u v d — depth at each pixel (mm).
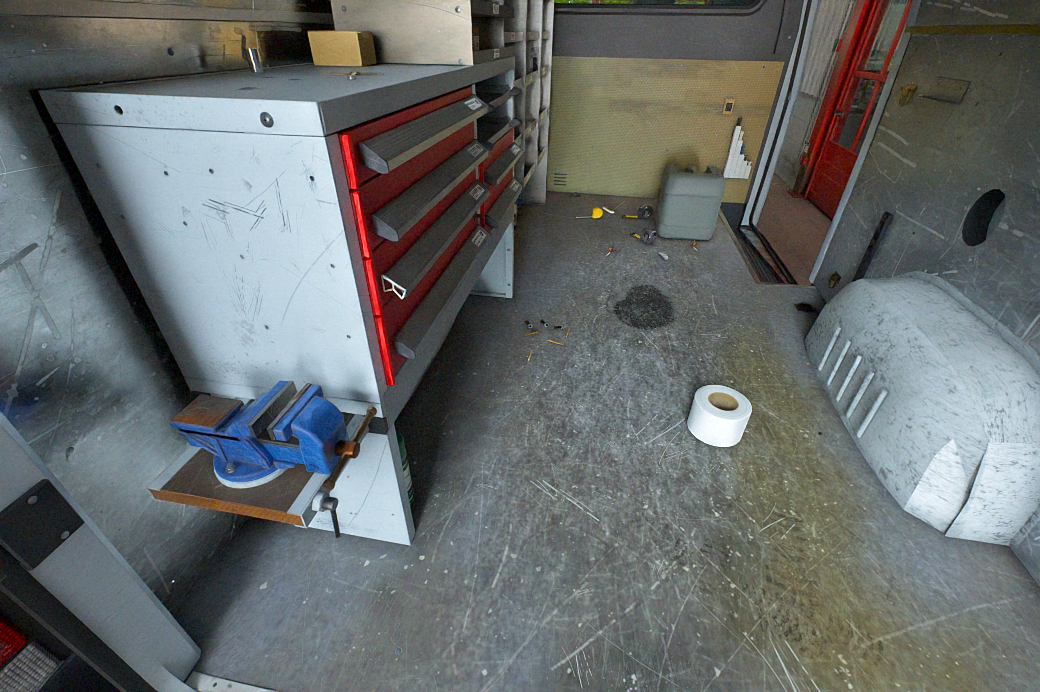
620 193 3307
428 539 1070
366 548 1050
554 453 1292
